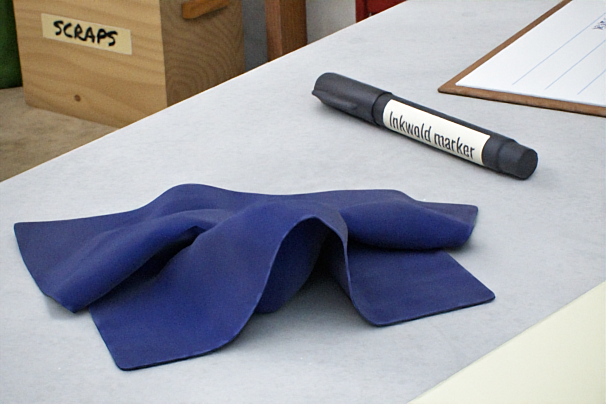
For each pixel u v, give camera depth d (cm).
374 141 66.0
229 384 46.5
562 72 72.7
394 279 52.6
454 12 84.8
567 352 47.4
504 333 48.9
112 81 276.6
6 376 47.6
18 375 47.6
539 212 58.0
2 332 50.4
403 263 53.8
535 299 51.1
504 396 45.0
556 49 76.2
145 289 52.5
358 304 50.6
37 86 290.6
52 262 55.1
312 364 47.5
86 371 47.6
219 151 65.6
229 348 48.7
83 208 60.2
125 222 58.3
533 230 56.4
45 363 48.2
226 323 48.8
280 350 48.4
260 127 68.3
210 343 48.6
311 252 50.4
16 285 53.8
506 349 47.7
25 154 269.3
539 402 44.6
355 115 68.5
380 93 67.1
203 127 68.6
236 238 48.6
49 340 49.7
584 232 56.1
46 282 53.4
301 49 79.6
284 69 76.2
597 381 45.6
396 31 81.8
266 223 47.6
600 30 79.0
